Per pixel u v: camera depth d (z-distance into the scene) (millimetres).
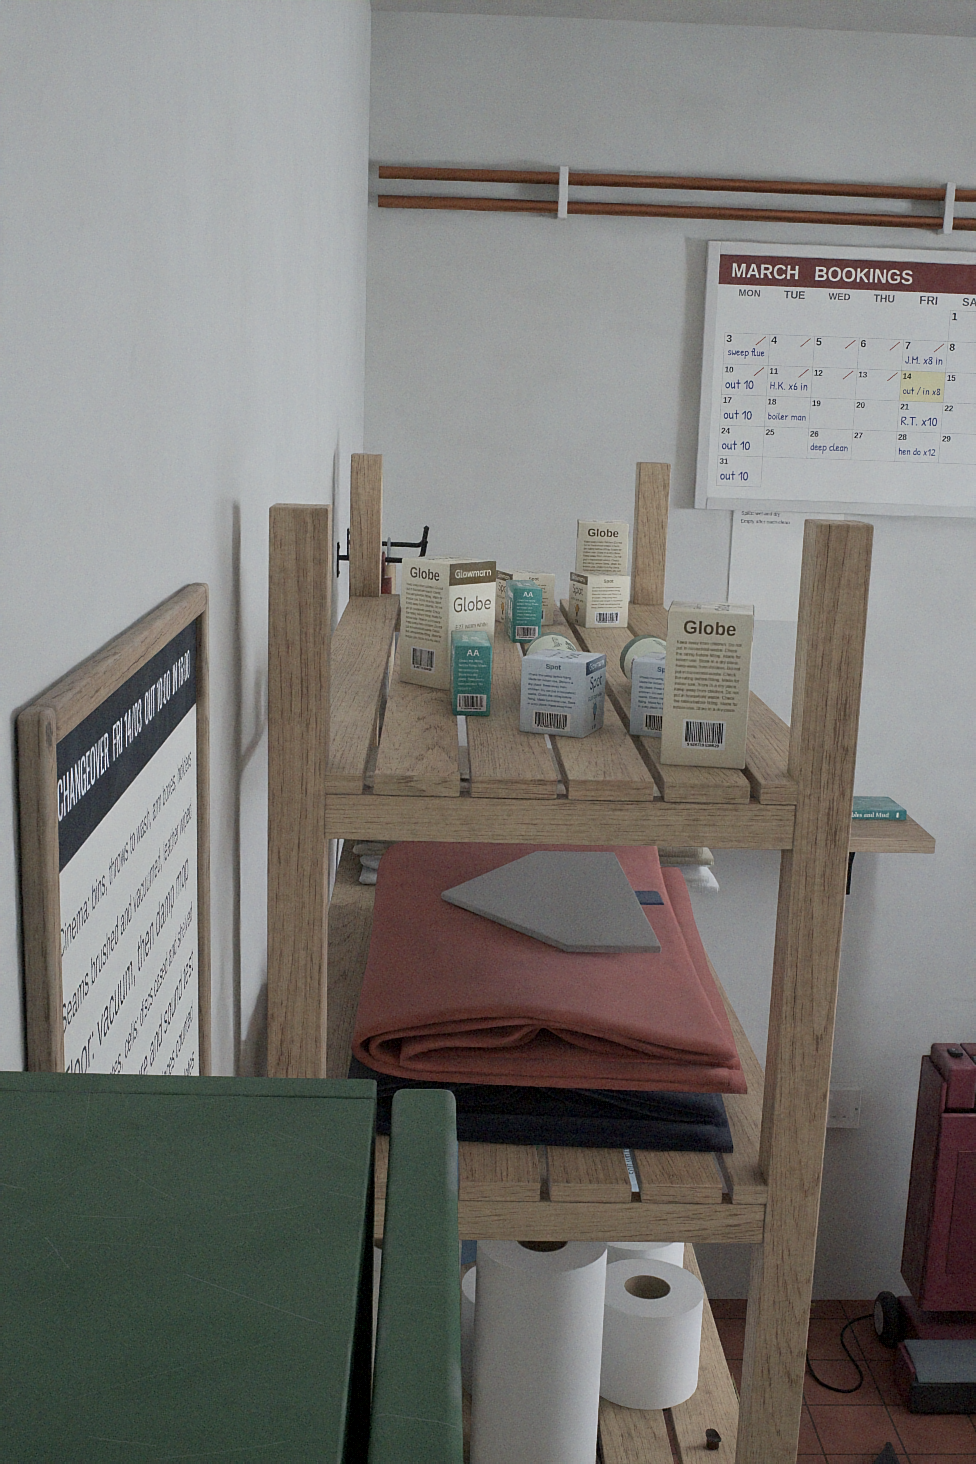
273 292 1367
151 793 802
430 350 3002
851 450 3050
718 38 2901
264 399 1322
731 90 2920
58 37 589
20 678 565
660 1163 1297
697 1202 1266
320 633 1165
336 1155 371
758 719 1440
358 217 2653
